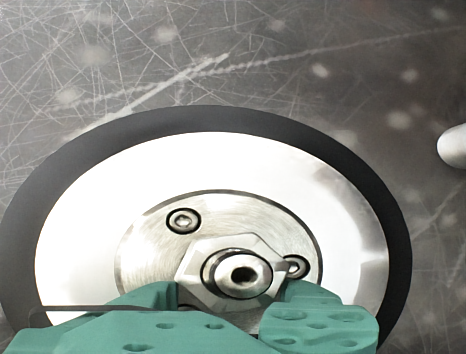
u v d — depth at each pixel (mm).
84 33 251
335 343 120
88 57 250
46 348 129
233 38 258
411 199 259
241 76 257
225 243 191
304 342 119
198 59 256
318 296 182
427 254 257
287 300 191
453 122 266
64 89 248
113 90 250
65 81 248
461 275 258
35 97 246
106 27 253
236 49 258
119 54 252
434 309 255
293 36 262
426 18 270
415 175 261
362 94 262
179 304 213
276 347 119
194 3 258
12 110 244
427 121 264
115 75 251
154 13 256
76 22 251
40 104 246
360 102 262
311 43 262
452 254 259
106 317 133
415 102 264
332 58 262
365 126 261
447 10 272
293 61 260
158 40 255
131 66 252
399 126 262
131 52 253
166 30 255
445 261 258
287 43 261
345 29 265
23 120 244
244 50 258
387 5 269
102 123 248
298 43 261
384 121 261
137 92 251
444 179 262
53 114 246
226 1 260
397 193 259
